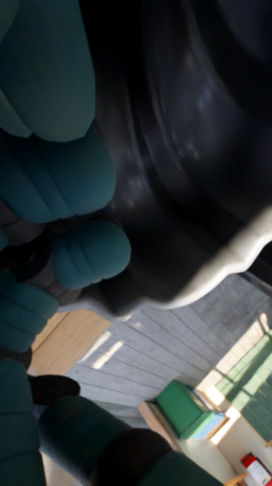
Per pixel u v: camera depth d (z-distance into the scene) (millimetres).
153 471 54
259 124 176
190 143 188
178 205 198
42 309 62
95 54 138
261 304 2471
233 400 2918
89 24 131
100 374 1684
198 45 166
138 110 163
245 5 172
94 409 71
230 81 177
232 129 185
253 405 2809
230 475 2421
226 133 187
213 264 169
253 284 694
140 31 142
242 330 2585
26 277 57
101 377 1710
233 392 2959
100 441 62
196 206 194
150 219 188
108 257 60
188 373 2462
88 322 245
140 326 1622
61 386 76
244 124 181
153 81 157
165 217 187
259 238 170
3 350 60
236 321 2380
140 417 2437
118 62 141
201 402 2458
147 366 1957
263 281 591
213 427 2552
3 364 57
